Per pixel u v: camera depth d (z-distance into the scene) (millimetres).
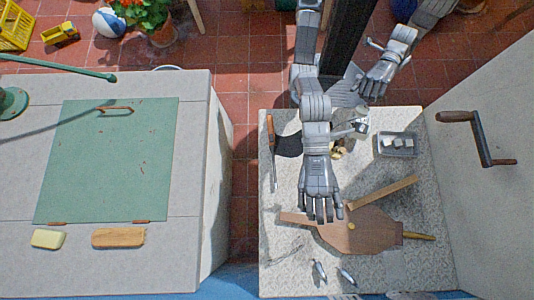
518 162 585
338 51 1378
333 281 790
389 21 2077
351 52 1377
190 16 2080
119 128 1016
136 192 940
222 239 1347
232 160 1717
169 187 947
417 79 1914
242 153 1731
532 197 554
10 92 1028
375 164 904
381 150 915
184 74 1100
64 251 883
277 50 1983
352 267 802
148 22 1633
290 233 832
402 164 904
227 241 1473
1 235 898
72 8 2100
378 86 763
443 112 619
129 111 1039
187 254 883
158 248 889
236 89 1878
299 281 789
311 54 840
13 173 965
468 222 746
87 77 1093
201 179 966
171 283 856
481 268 701
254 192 1653
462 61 1966
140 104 1048
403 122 953
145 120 1027
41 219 909
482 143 597
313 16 807
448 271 800
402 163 905
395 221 813
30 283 853
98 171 963
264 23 2062
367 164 904
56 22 2056
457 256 796
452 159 810
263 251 815
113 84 1084
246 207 1625
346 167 900
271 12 2096
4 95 987
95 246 889
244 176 1684
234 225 1590
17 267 867
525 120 566
